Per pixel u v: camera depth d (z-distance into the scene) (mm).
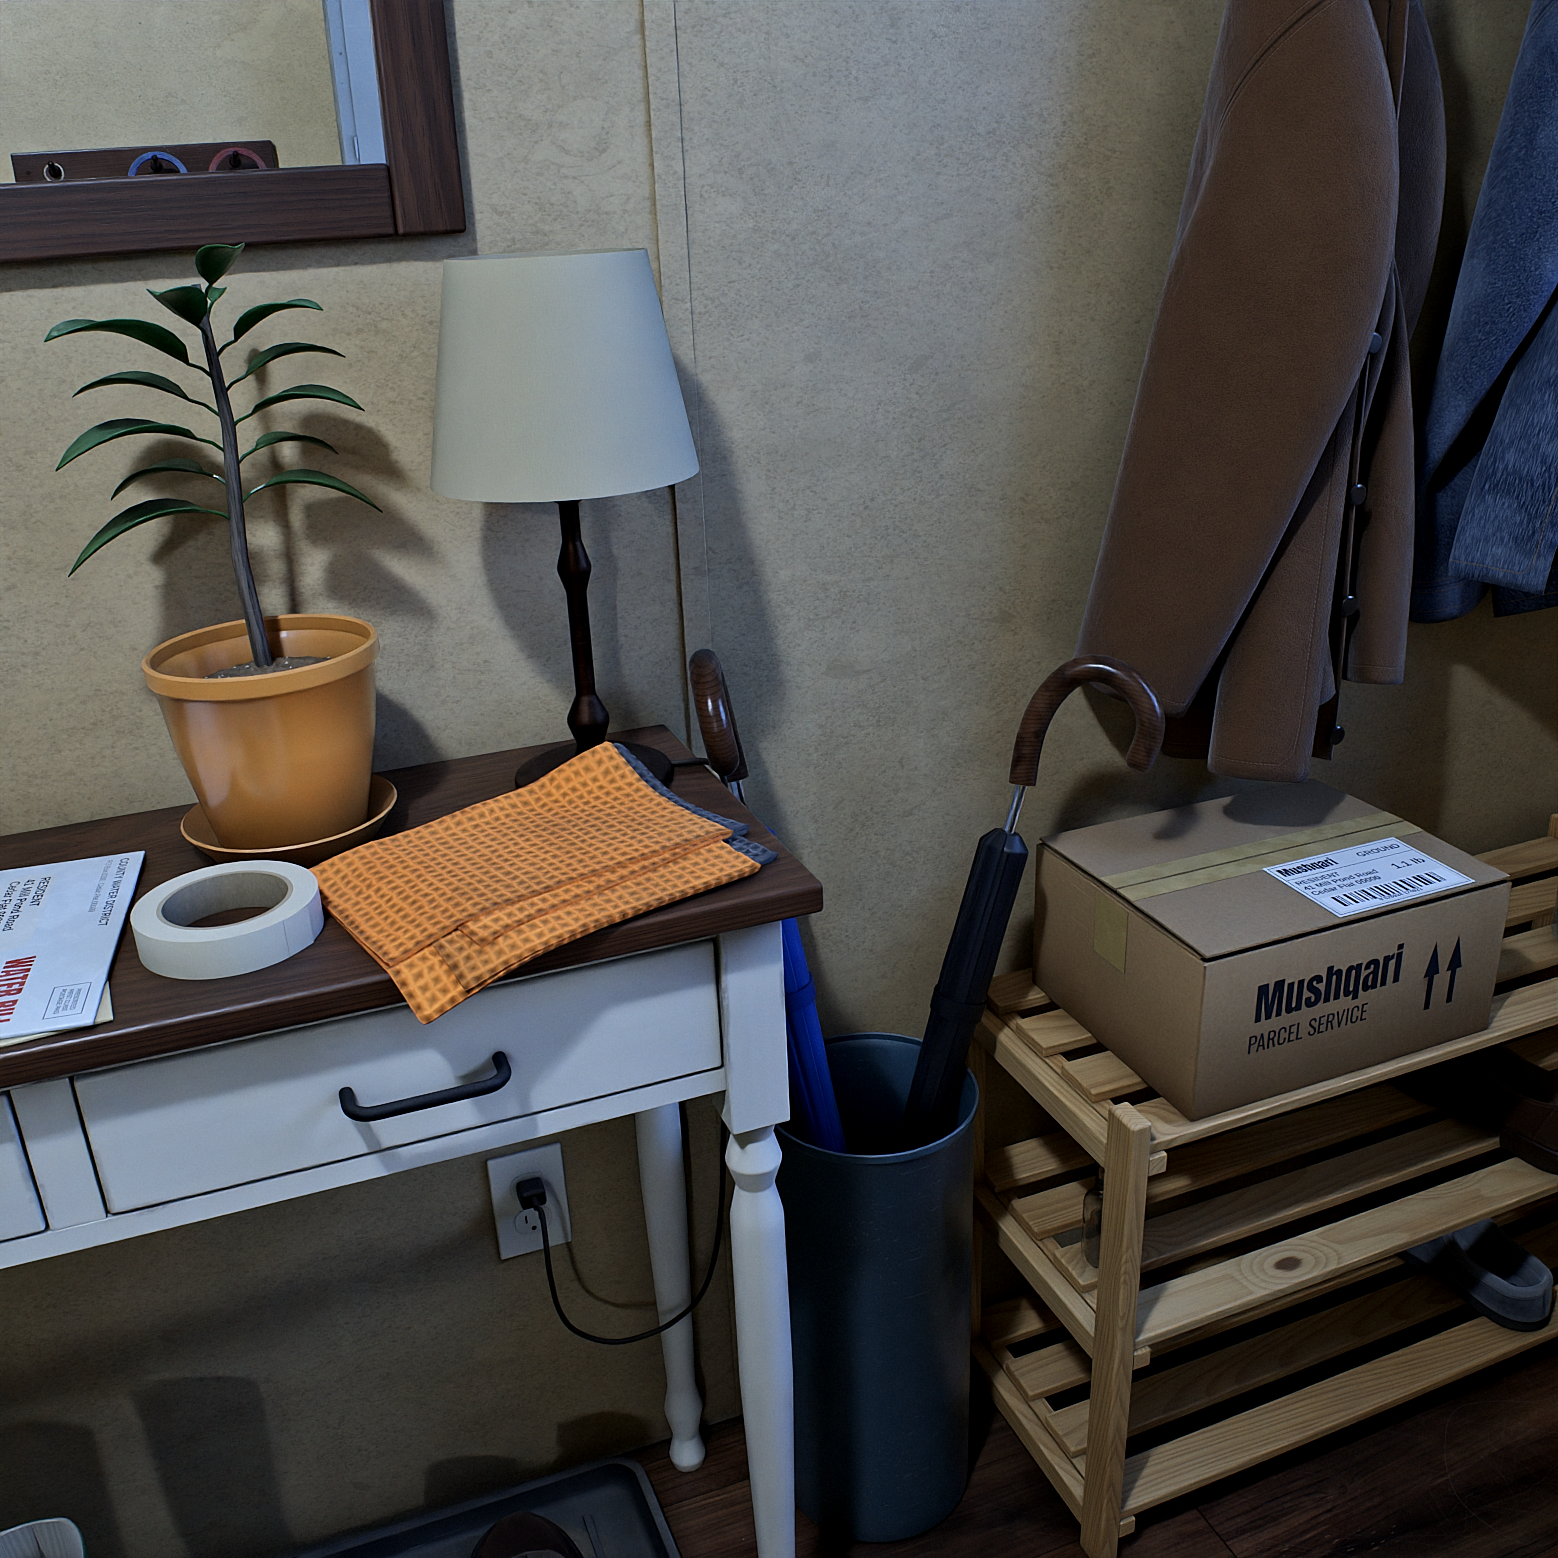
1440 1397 1519
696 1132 1398
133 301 985
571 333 919
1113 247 1245
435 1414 1398
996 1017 1389
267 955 857
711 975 958
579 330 920
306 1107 882
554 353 919
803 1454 1385
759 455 1191
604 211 1081
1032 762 1247
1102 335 1270
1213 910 1211
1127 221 1242
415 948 855
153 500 973
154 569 1048
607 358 931
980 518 1287
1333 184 1105
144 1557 1330
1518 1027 1308
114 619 1050
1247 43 1120
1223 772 1288
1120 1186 1186
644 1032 954
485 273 914
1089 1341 1286
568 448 931
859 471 1229
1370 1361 1573
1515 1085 1523
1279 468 1182
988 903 1265
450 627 1145
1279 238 1133
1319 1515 1390
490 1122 934
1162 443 1219
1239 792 1509
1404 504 1252
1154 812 1407
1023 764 1247
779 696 1273
